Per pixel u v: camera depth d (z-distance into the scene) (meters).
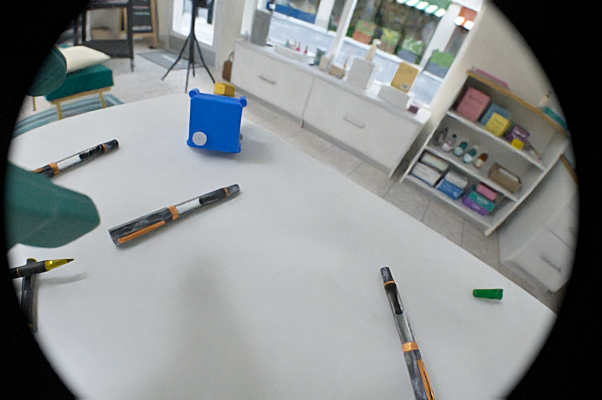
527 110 1.487
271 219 0.279
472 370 0.201
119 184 0.259
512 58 1.413
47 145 0.272
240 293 0.207
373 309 0.227
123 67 2.417
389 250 0.291
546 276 1.365
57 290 0.165
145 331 0.166
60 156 0.265
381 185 1.898
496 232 1.856
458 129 1.819
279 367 0.173
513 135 1.485
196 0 1.912
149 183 0.272
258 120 2.186
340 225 0.301
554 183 1.385
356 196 0.356
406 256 0.291
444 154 1.749
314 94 2.047
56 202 0.069
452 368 0.199
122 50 2.259
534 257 1.378
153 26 3.078
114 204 0.239
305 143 2.088
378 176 1.990
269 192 0.313
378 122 1.859
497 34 1.398
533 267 1.403
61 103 1.663
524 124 1.537
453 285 0.274
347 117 1.979
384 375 0.184
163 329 0.171
